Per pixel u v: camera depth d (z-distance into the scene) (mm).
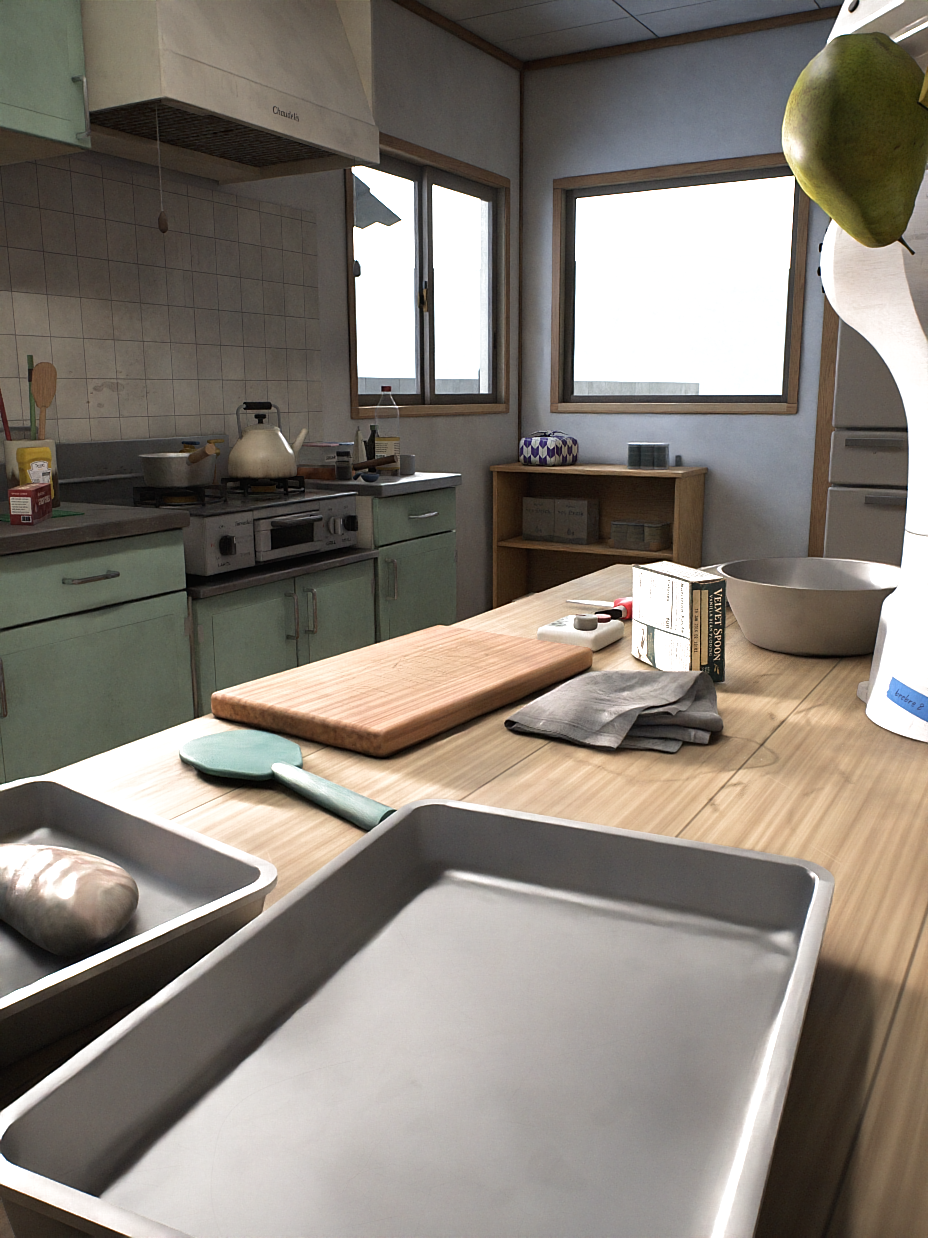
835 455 3574
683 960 447
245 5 2492
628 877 493
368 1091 364
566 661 889
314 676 835
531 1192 318
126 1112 340
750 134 4238
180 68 2247
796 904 461
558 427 4896
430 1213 310
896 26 492
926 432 719
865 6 502
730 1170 325
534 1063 379
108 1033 342
